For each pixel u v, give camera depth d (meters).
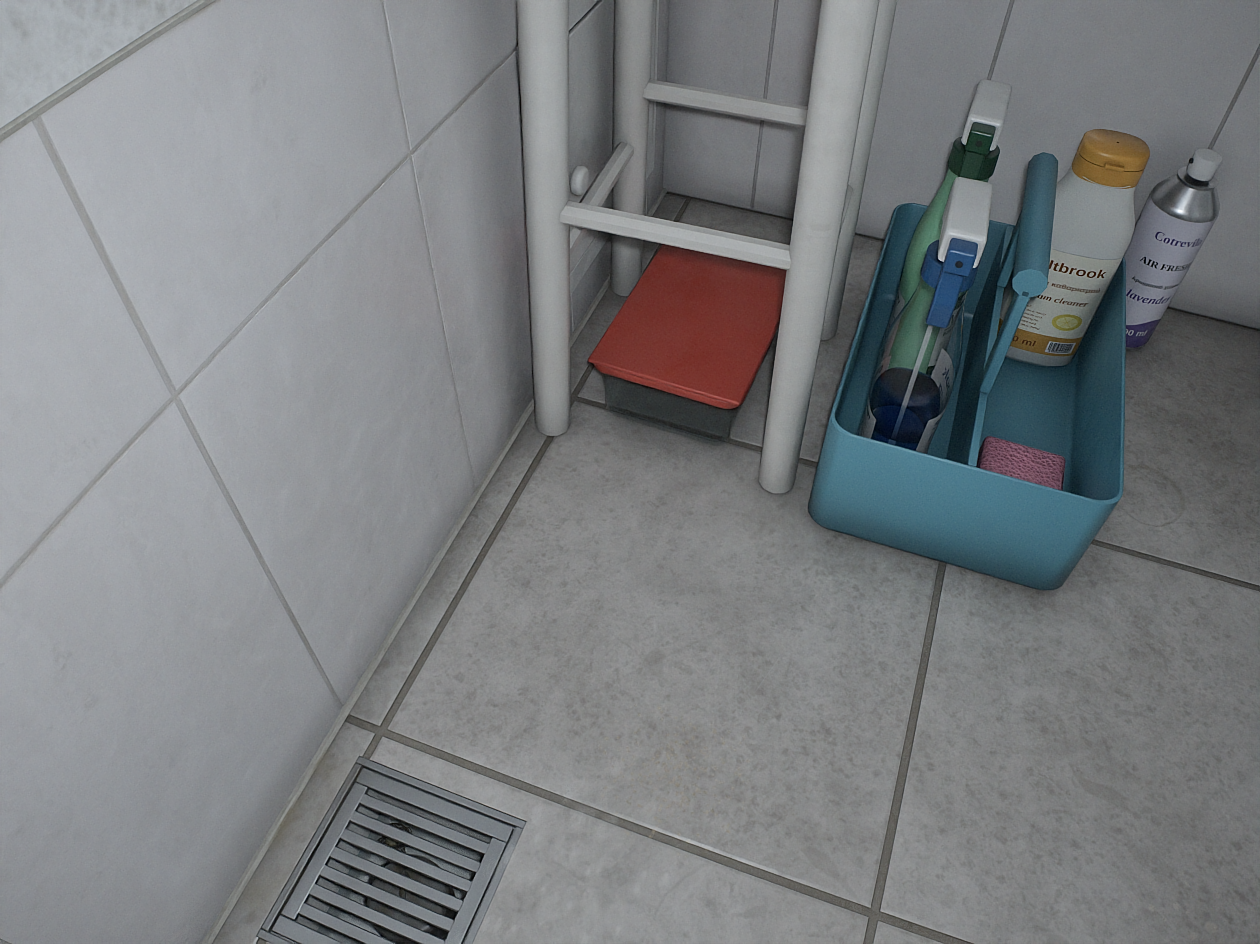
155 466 0.375
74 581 0.348
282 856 0.544
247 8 0.350
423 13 0.467
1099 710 0.610
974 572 0.683
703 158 0.954
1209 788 0.574
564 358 0.707
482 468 0.724
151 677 0.408
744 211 0.979
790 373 0.634
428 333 0.575
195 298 0.370
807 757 0.589
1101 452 0.662
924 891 0.535
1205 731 0.600
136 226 0.330
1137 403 0.800
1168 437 0.774
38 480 0.319
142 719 0.409
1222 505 0.726
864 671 0.630
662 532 0.705
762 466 0.720
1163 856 0.547
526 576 0.678
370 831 0.607
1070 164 0.821
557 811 0.565
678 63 0.886
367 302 0.497
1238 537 0.705
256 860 0.539
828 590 0.672
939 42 0.785
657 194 0.983
